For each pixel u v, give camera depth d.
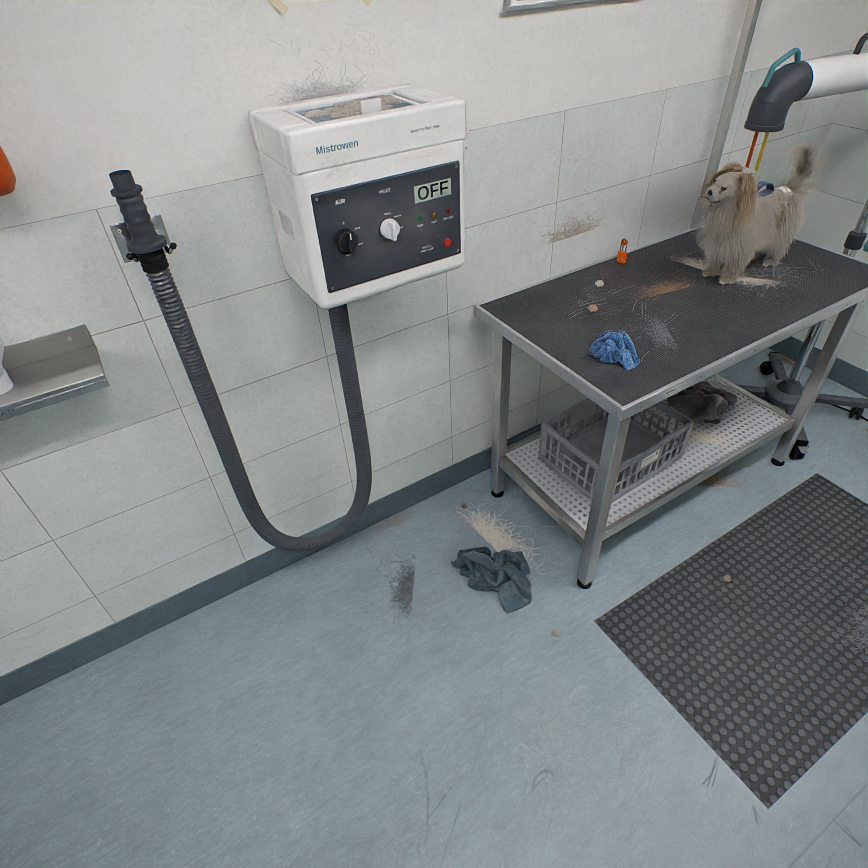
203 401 1.357
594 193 1.813
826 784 1.430
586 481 1.859
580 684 1.641
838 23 1.987
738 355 1.462
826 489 2.153
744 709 1.568
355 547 2.039
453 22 1.302
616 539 2.022
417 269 1.311
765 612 1.783
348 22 1.190
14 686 1.648
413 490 2.129
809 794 1.415
